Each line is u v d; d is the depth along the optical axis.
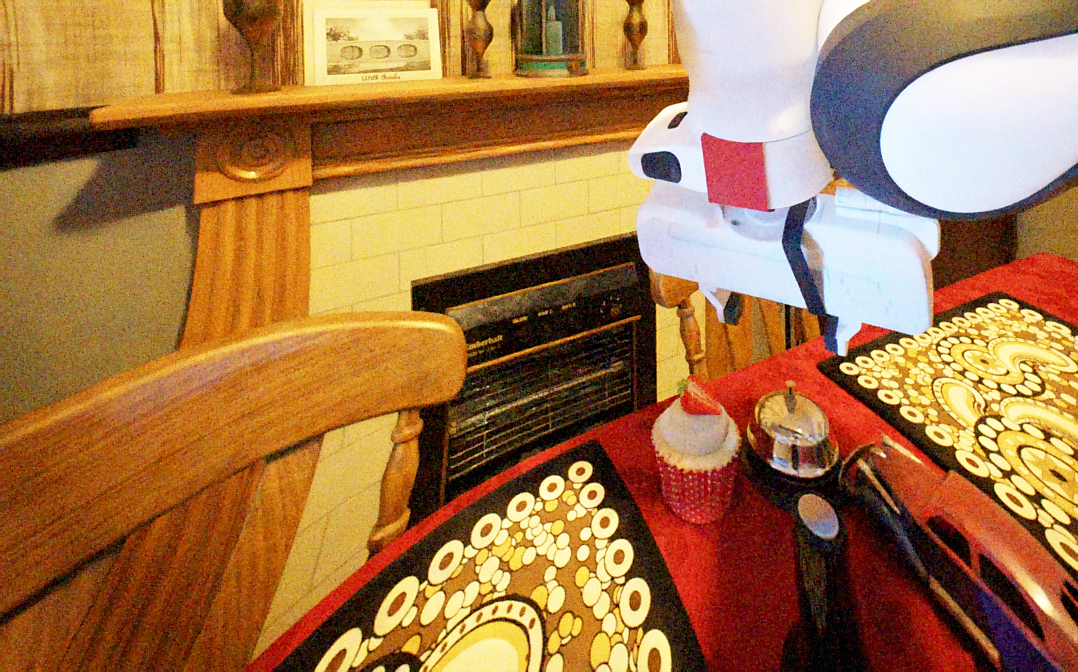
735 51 0.296
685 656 0.355
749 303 1.424
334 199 0.981
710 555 0.396
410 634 0.377
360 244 1.003
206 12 0.899
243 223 0.893
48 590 0.458
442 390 0.520
